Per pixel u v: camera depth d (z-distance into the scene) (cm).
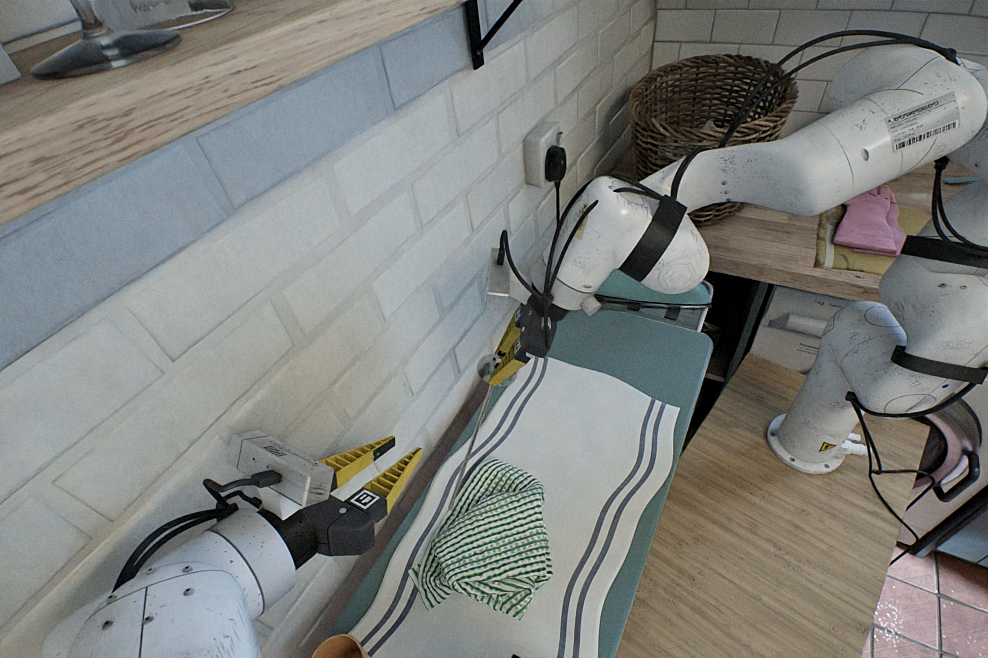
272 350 47.5
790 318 106.0
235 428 46.1
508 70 71.5
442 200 66.1
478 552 61.1
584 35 92.7
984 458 108.5
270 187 42.6
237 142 38.8
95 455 35.6
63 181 16.3
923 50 44.2
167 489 41.4
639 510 66.8
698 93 136.6
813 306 103.7
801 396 78.8
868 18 109.3
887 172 43.8
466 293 79.3
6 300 28.6
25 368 30.6
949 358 54.0
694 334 89.1
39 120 15.4
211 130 36.8
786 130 132.2
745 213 110.4
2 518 31.6
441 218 67.5
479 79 65.6
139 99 17.6
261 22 22.6
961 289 52.9
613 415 78.5
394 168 56.0
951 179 109.8
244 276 42.6
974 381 54.4
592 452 74.1
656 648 67.7
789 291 104.1
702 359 84.8
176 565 25.3
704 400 170.4
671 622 69.8
